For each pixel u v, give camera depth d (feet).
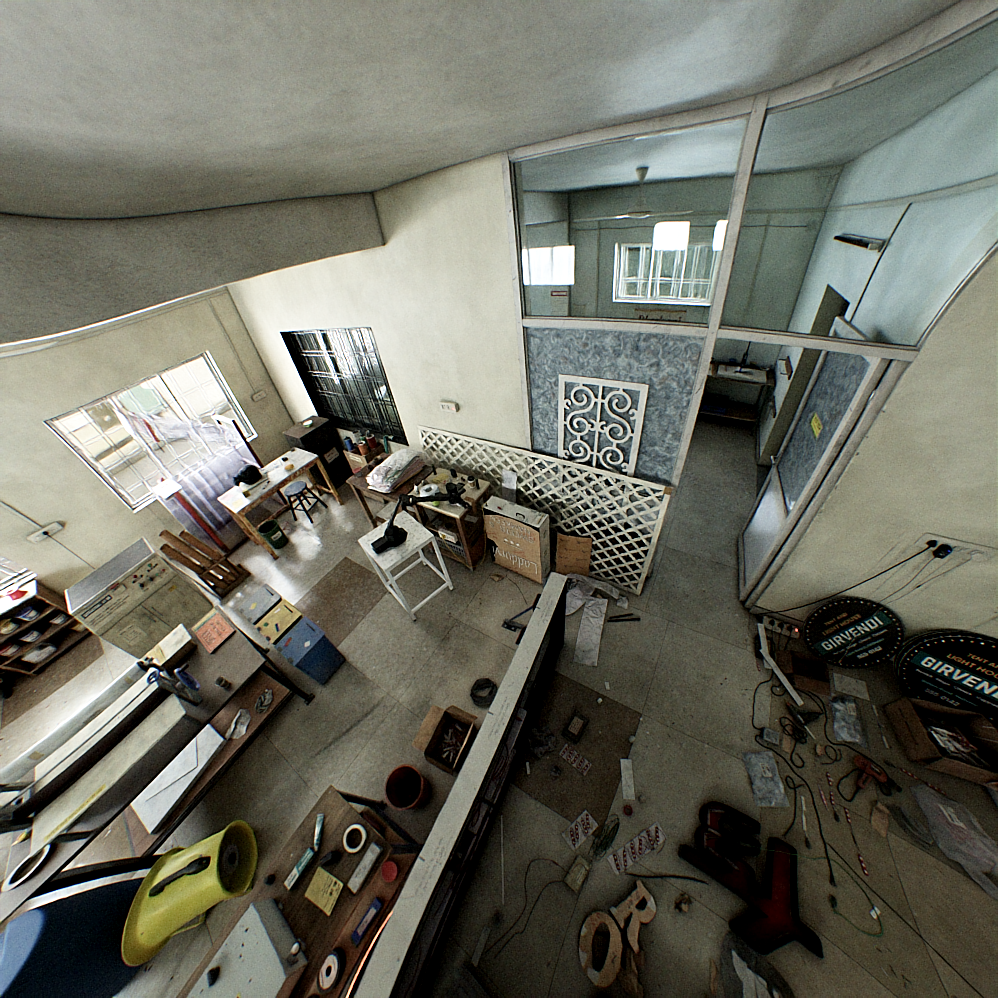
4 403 8.164
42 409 8.752
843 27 2.492
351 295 9.057
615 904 4.844
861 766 5.521
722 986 4.127
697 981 4.171
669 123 3.880
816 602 7.205
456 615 9.689
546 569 10.067
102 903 4.528
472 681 8.201
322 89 2.142
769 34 2.331
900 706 5.874
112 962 4.525
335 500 14.722
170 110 2.016
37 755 4.562
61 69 1.691
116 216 3.686
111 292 3.920
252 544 13.185
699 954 4.327
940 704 5.621
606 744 6.779
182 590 9.559
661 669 7.791
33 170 2.501
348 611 10.211
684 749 6.461
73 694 8.743
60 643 9.984
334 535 12.969
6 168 2.470
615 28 1.982
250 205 4.970
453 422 10.177
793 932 4.362
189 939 5.006
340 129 2.930
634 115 3.764
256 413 14.808
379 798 6.453
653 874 5.059
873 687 6.567
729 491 12.032
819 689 6.599
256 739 7.517
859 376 4.956
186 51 1.621
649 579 9.744
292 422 16.453
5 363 8.018
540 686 7.901
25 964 3.933
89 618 7.734
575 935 4.631
